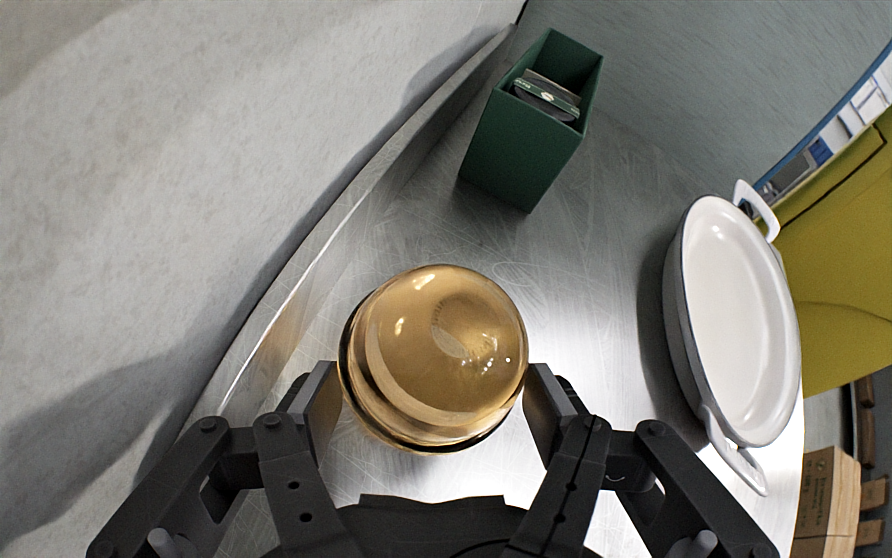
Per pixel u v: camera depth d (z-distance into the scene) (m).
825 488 0.555
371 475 0.159
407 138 0.200
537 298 0.232
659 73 0.405
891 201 0.345
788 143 0.362
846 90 0.233
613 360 0.226
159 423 0.102
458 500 0.066
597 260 0.264
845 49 0.193
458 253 0.232
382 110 0.190
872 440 1.260
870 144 0.355
